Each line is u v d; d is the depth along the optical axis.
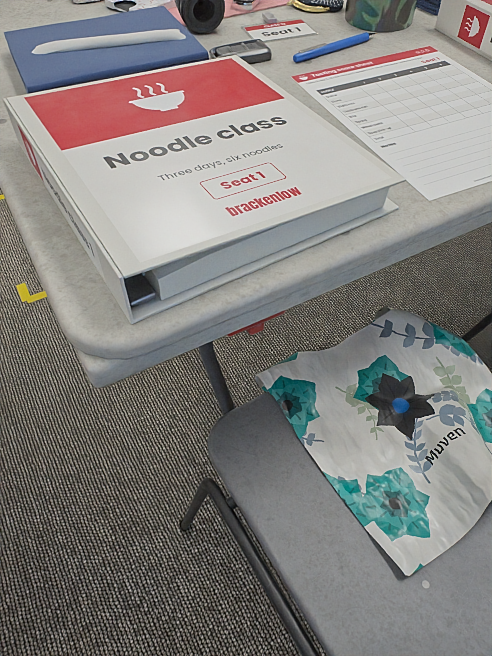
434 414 0.649
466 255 1.539
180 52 0.647
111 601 0.950
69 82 0.604
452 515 0.589
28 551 1.005
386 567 0.564
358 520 0.596
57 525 1.037
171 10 0.788
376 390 0.700
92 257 0.429
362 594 0.547
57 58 0.635
